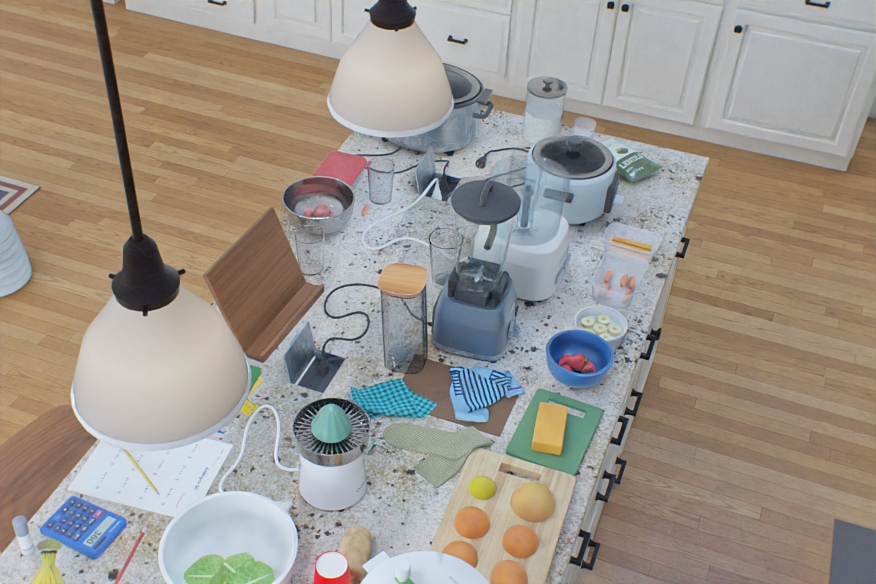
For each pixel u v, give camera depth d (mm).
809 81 4679
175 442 1409
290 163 4889
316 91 5362
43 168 4794
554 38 4985
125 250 1330
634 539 3408
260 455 2418
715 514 3493
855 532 3453
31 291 4186
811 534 3451
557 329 2758
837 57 4576
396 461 2417
